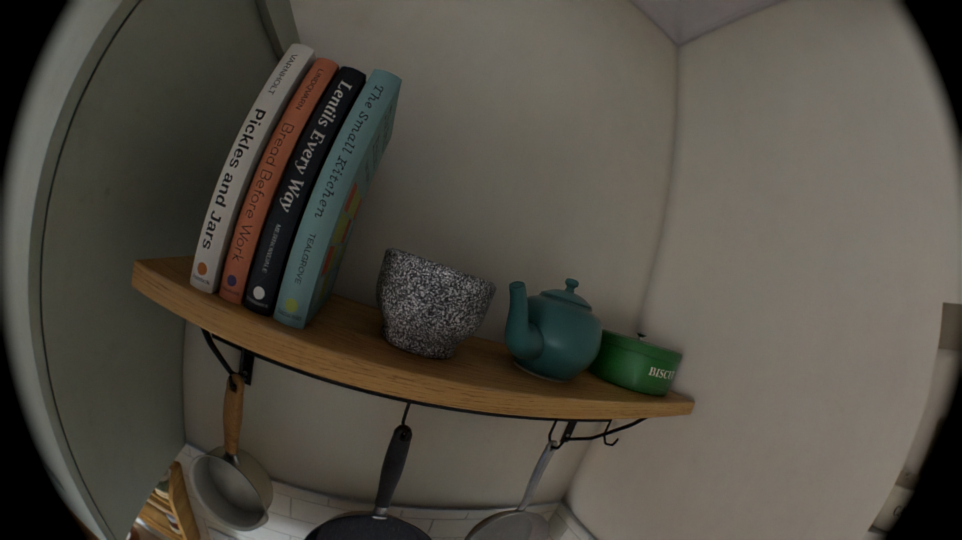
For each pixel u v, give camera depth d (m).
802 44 0.285
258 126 0.187
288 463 0.367
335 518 0.300
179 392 0.281
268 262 0.202
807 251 0.306
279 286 0.217
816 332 0.256
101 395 0.092
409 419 0.449
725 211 0.496
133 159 0.131
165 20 0.087
